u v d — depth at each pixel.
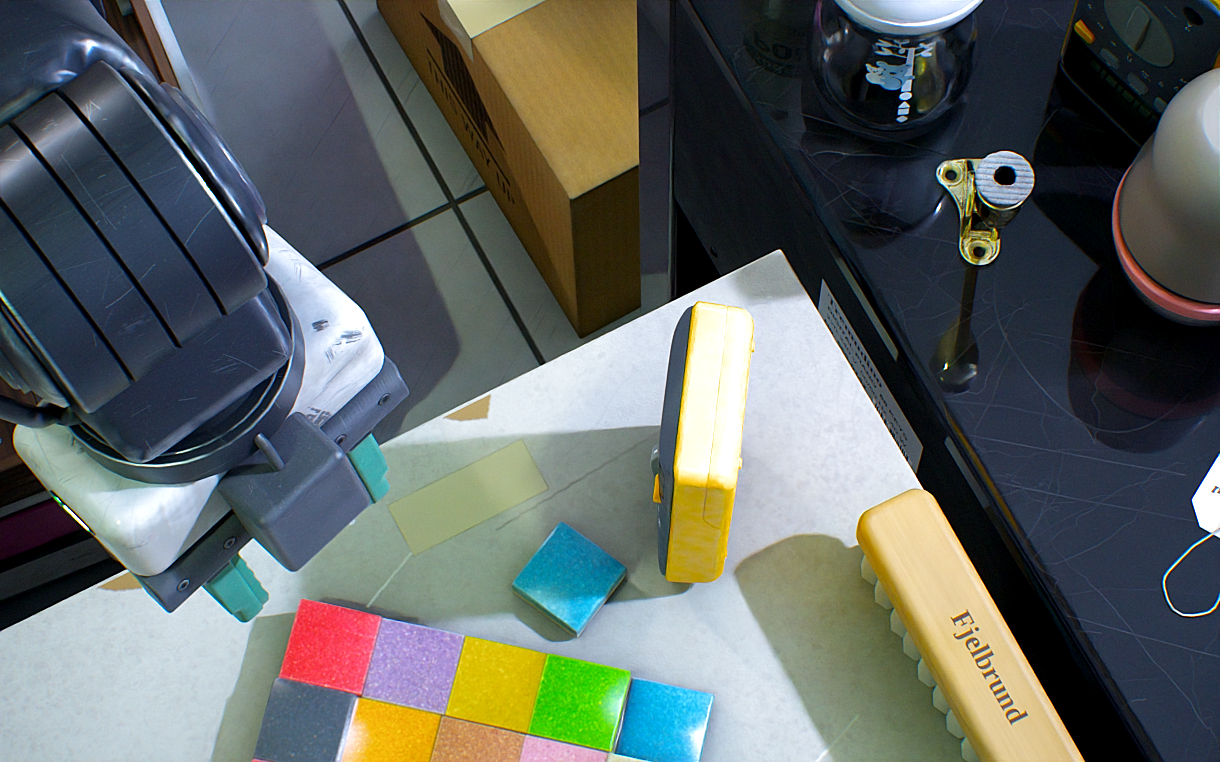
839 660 1.211
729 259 1.568
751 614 1.218
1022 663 1.157
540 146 2.023
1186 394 1.258
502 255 2.289
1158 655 1.223
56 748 1.205
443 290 2.281
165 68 1.999
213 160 0.783
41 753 1.204
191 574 0.896
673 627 1.216
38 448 0.873
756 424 1.243
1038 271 1.277
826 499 1.233
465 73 2.134
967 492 1.334
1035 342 1.267
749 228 1.490
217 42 2.350
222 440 0.850
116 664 1.215
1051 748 1.145
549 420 1.246
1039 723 1.148
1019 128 1.298
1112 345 1.266
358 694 1.191
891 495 1.233
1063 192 1.288
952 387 1.261
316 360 0.873
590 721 1.185
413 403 2.252
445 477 1.238
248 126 2.327
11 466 1.912
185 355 0.833
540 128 2.027
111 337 0.779
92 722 1.208
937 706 1.200
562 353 2.263
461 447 1.242
